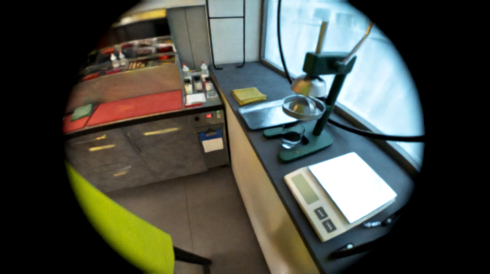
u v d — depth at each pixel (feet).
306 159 1.811
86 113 2.895
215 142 3.998
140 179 4.231
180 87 3.743
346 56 1.161
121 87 3.272
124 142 3.231
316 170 1.454
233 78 3.769
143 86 3.434
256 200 2.691
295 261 1.512
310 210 1.269
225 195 4.619
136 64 3.330
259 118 2.452
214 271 3.109
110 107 3.164
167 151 3.807
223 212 4.223
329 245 1.110
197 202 4.440
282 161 1.736
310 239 1.158
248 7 3.809
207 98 3.407
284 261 1.904
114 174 3.788
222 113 3.505
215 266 3.196
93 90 3.071
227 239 3.680
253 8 3.858
